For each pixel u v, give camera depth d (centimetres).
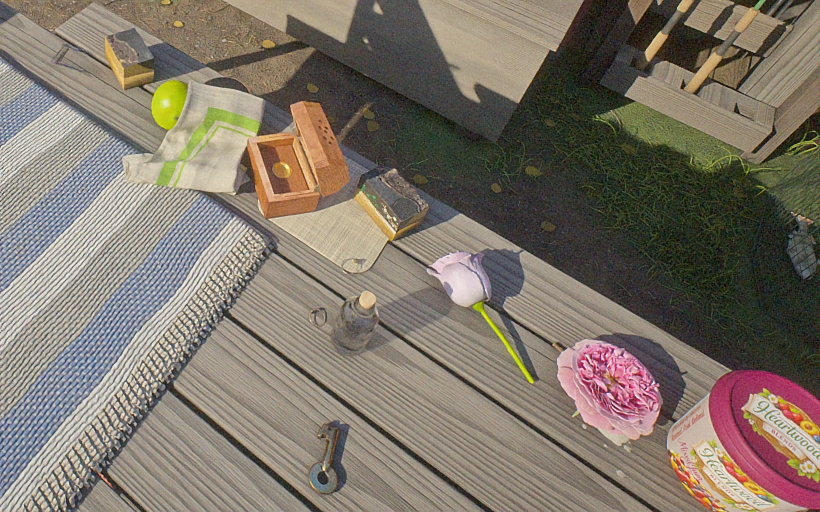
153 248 82.3
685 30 243.9
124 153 92.1
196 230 84.4
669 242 184.5
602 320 80.4
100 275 79.4
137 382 71.7
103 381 71.1
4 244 81.4
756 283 177.7
